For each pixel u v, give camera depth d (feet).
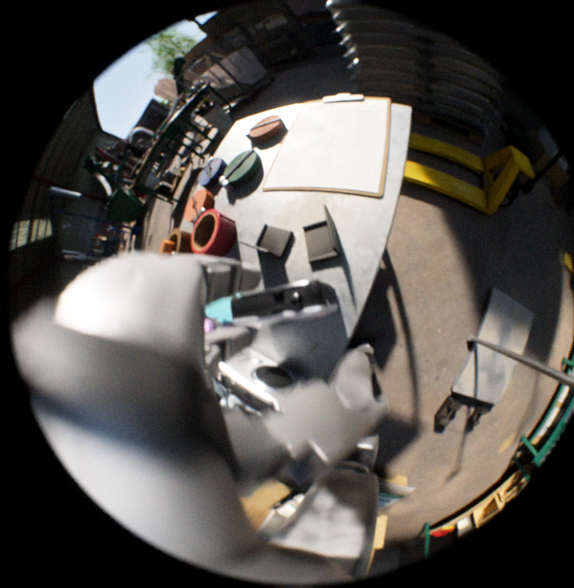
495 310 1.914
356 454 0.802
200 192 1.088
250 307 0.585
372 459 0.787
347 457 0.800
